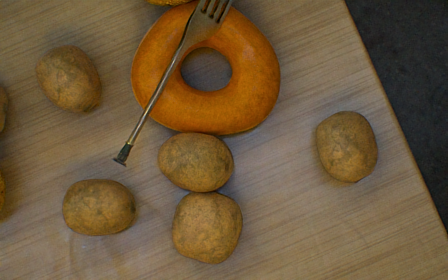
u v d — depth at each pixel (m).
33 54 0.752
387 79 1.507
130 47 0.753
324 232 0.739
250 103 0.711
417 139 1.499
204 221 0.701
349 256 0.738
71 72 0.704
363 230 0.739
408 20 1.515
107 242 0.739
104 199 0.695
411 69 1.508
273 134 0.746
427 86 1.506
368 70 0.751
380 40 1.513
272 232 0.740
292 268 0.737
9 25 0.755
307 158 0.745
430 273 0.736
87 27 0.754
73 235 0.740
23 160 0.745
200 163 0.693
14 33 0.754
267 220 0.740
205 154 0.694
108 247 0.739
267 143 0.746
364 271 0.737
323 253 0.738
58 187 0.743
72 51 0.714
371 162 0.710
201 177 0.697
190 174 0.697
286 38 0.753
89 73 0.713
